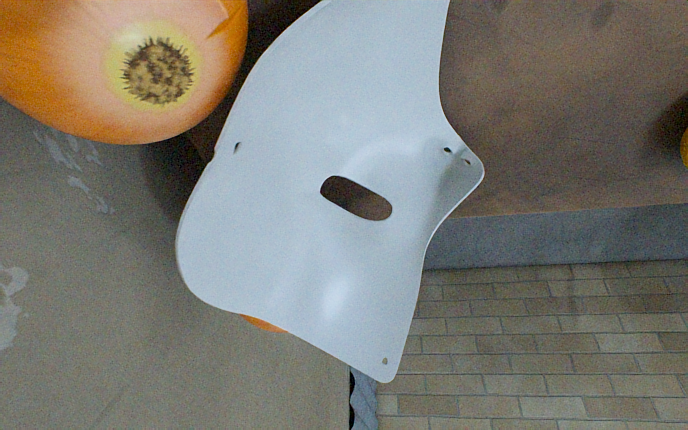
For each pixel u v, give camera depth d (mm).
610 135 196
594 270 1832
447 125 189
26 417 142
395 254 203
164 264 232
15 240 142
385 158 183
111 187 192
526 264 1899
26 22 79
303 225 187
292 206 176
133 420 197
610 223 1586
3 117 141
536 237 1696
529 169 219
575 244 1730
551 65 165
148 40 86
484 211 254
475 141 203
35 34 80
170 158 246
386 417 1635
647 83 171
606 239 1686
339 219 192
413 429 1591
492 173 223
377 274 207
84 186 176
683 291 1708
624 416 1489
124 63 86
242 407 327
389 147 183
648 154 206
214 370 284
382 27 140
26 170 148
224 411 295
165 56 88
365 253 203
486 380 1647
